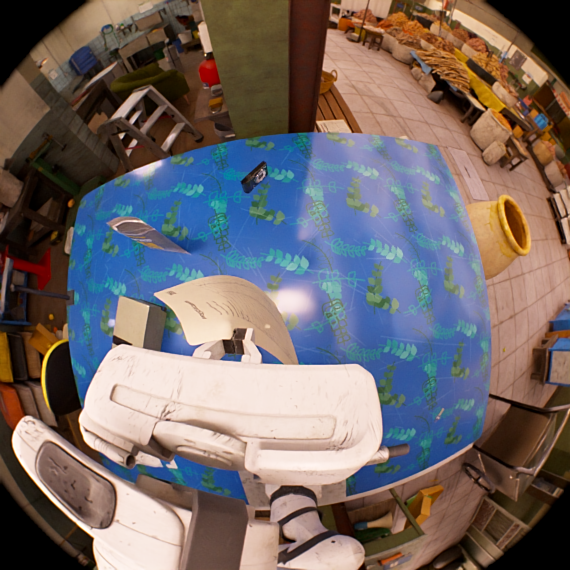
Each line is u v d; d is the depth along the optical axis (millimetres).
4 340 660
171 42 1841
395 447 90
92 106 1008
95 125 1846
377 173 627
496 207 798
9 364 643
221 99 552
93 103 959
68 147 937
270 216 601
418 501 1019
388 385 529
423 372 532
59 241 1503
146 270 581
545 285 1425
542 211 1617
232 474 486
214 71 633
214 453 84
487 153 1535
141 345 455
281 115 609
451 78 1340
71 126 778
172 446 89
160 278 577
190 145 1639
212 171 629
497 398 1132
